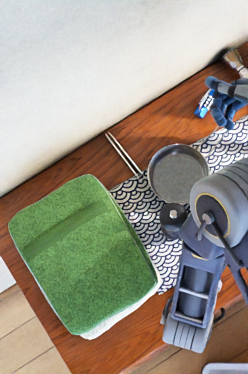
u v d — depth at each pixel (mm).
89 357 1377
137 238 1334
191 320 1141
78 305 1290
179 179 1447
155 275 1316
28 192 1468
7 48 985
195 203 957
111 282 1295
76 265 1306
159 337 1376
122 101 1408
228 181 917
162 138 1475
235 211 899
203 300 1115
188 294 1110
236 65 1467
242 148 1454
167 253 1413
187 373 2159
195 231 1006
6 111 1151
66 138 1406
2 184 1419
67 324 1286
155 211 1436
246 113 1475
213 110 1049
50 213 1334
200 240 1004
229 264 963
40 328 2226
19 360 2207
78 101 1284
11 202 1466
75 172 1471
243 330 2178
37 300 1412
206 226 954
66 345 1386
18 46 997
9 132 1227
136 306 1367
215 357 2164
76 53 1118
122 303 1285
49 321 1400
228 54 1466
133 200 1444
